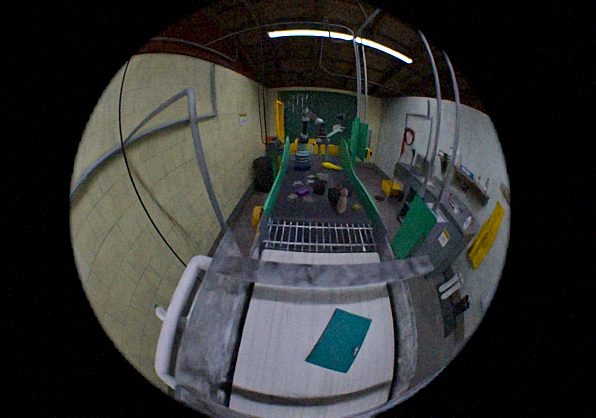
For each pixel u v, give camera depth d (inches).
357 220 29.58
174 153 33.63
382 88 88.42
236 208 87.19
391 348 8.95
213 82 38.52
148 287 21.20
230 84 53.45
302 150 48.18
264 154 139.54
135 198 20.50
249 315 16.29
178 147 34.82
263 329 14.65
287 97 128.79
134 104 9.98
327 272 11.70
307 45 49.53
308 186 42.00
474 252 17.67
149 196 25.83
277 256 25.15
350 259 23.70
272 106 128.37
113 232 12.36
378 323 13.32
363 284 10.27
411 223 15.77
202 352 6.29
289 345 12.72
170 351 4.15
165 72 13.31
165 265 30.88
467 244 24.87
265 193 112.58
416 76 38.50
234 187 82.77
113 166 10.95
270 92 117.52
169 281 31.08
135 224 20.61
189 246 44.60
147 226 25.21
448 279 34.00
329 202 35.17
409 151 81.63
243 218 88.85
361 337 11.65
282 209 33.39
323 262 23.73
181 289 9.75
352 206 33.60
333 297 18.35
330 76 94.10
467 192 26.97
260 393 5.58
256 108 99.69
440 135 41.01
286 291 19.70
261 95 104.61
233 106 64.48
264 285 20.53
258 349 12.01
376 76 70.86
